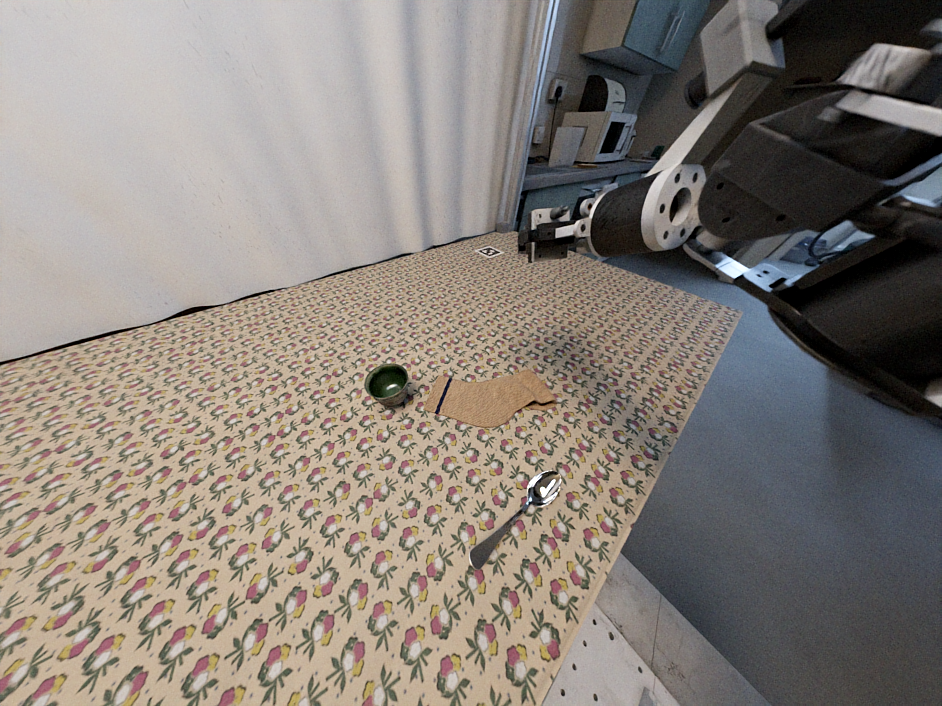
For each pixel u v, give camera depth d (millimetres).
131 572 210
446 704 165
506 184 865
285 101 418
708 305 565
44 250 351
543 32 577
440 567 217
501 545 229
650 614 379
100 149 334
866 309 94
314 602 199
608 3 1264
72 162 329
